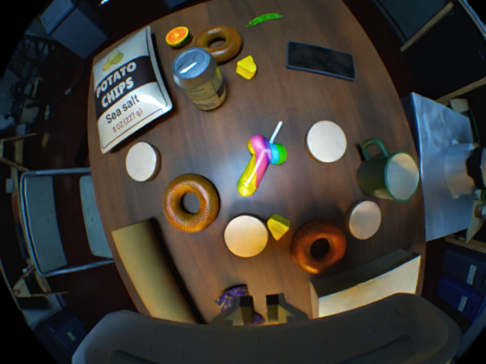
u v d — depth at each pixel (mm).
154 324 76
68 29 634
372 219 315
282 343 67
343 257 335
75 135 1094
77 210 1085
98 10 1121
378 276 267
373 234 336
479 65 373
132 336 60
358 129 339
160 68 343
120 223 339
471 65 444
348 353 51
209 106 314
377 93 339
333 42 342
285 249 337
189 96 271
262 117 340
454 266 881
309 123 339
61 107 1101
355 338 59
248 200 338
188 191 315
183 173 340
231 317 104
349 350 52
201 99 279
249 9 344
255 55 342
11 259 552
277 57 342
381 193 264
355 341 57
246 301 121
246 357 58
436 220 366
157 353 53
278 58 342
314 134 317
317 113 339
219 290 336
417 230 334
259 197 338
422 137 369
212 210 309
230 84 341
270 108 340
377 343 50
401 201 239
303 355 56
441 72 753
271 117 340
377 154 338
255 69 316
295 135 339
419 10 655
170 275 300
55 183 1091
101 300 1074
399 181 290
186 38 320
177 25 345
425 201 367
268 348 64
